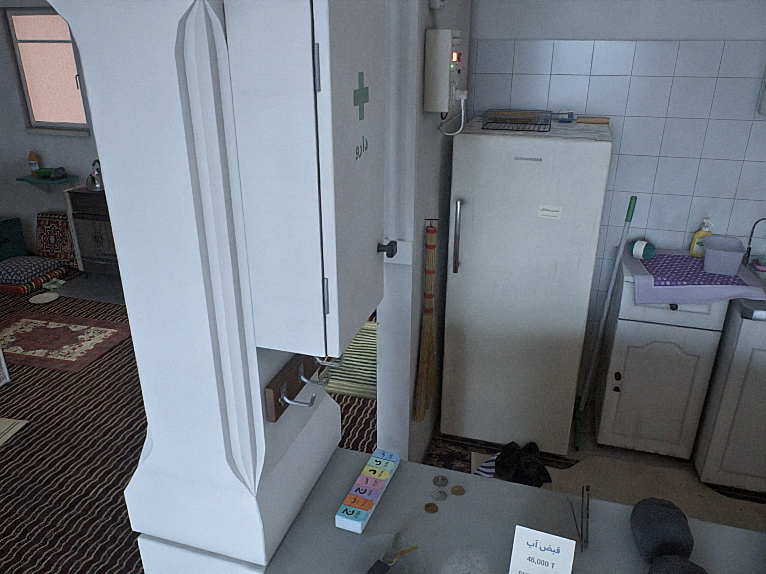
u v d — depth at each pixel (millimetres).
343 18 669
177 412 859
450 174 2548
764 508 2403
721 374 2373
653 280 2361
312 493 1045
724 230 2605
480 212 2333
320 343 787
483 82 2672
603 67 2508
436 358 2739
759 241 2580
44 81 4640
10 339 3755
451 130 2456
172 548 935
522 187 2249
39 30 4483
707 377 2460
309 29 638
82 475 2596
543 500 1030
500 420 2661
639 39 2439
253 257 768
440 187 2369
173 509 915
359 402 3118
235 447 870
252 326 812
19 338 3768
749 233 2579
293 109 677
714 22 2342
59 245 4877
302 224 728
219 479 885
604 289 2859
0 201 5175
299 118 678
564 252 2294
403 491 1050
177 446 886
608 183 2675
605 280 2842
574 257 2289
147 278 782
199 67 667
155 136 697
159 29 646
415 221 1983
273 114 686
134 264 779
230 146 718
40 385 3268
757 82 2367
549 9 2495
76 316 4079
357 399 3144
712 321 2370
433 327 2342
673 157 2557
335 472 1096
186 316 786
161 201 729
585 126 2416
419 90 1865
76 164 4783
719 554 922
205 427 853
